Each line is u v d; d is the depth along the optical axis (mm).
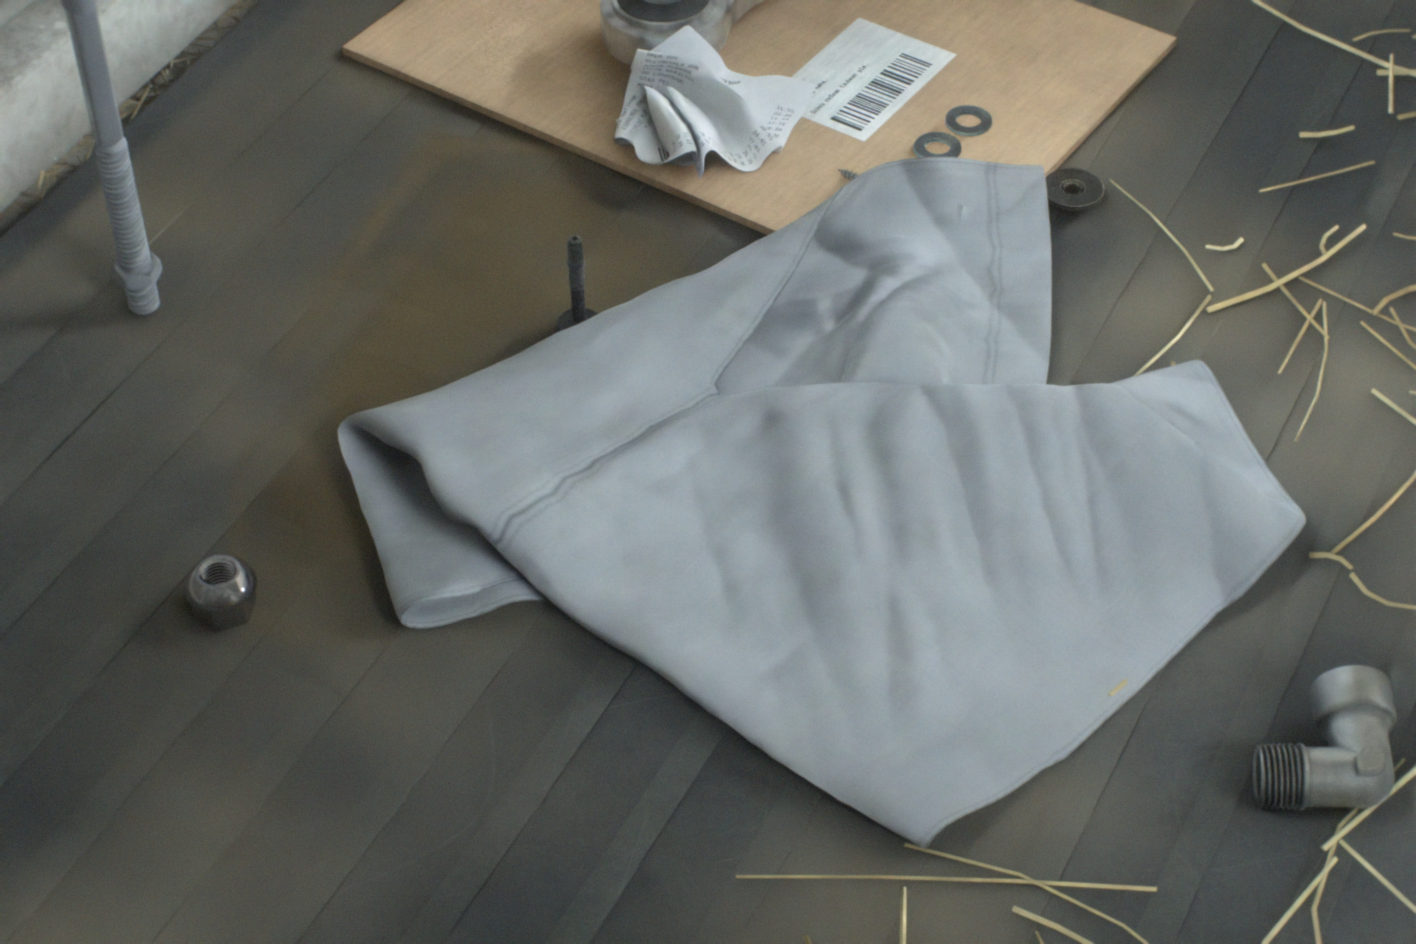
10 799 818
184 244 1019
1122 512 878
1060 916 785
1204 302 988
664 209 1035
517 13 1125
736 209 1025
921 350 934
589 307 988
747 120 1043
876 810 801
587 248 1014
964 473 885
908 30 1115
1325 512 911
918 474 886
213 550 898
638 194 1042
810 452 895
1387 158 1057
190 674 856
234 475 925
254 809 814
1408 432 940
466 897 789
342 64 1108
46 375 964
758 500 892
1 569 891
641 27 1066
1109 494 880
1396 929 782
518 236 1020
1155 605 868
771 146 1038
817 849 804
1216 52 1114
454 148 1061
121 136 930
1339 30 1125
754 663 847
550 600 867
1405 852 803
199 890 792
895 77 1090
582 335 946
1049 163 1047
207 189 1045
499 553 883
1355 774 799
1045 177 1035
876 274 980
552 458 891
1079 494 881
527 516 868
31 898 789
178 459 931
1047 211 1005
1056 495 881
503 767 827
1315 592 881
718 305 960
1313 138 1067
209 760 830
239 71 1104
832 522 881
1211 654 862
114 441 938
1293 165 1054
